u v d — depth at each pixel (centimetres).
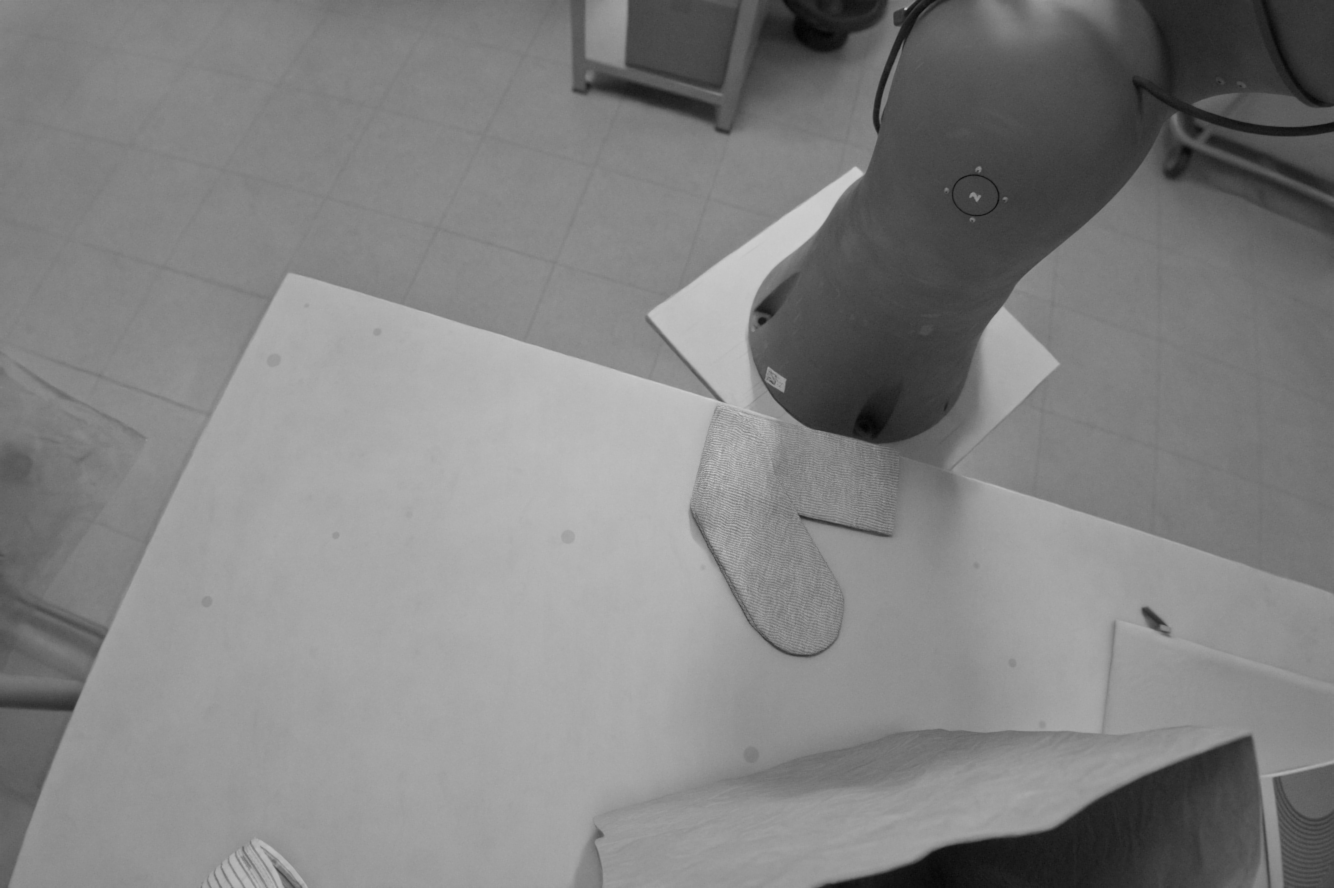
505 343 68.5
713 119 193.6
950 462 75.5
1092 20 37.2
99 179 178.1
